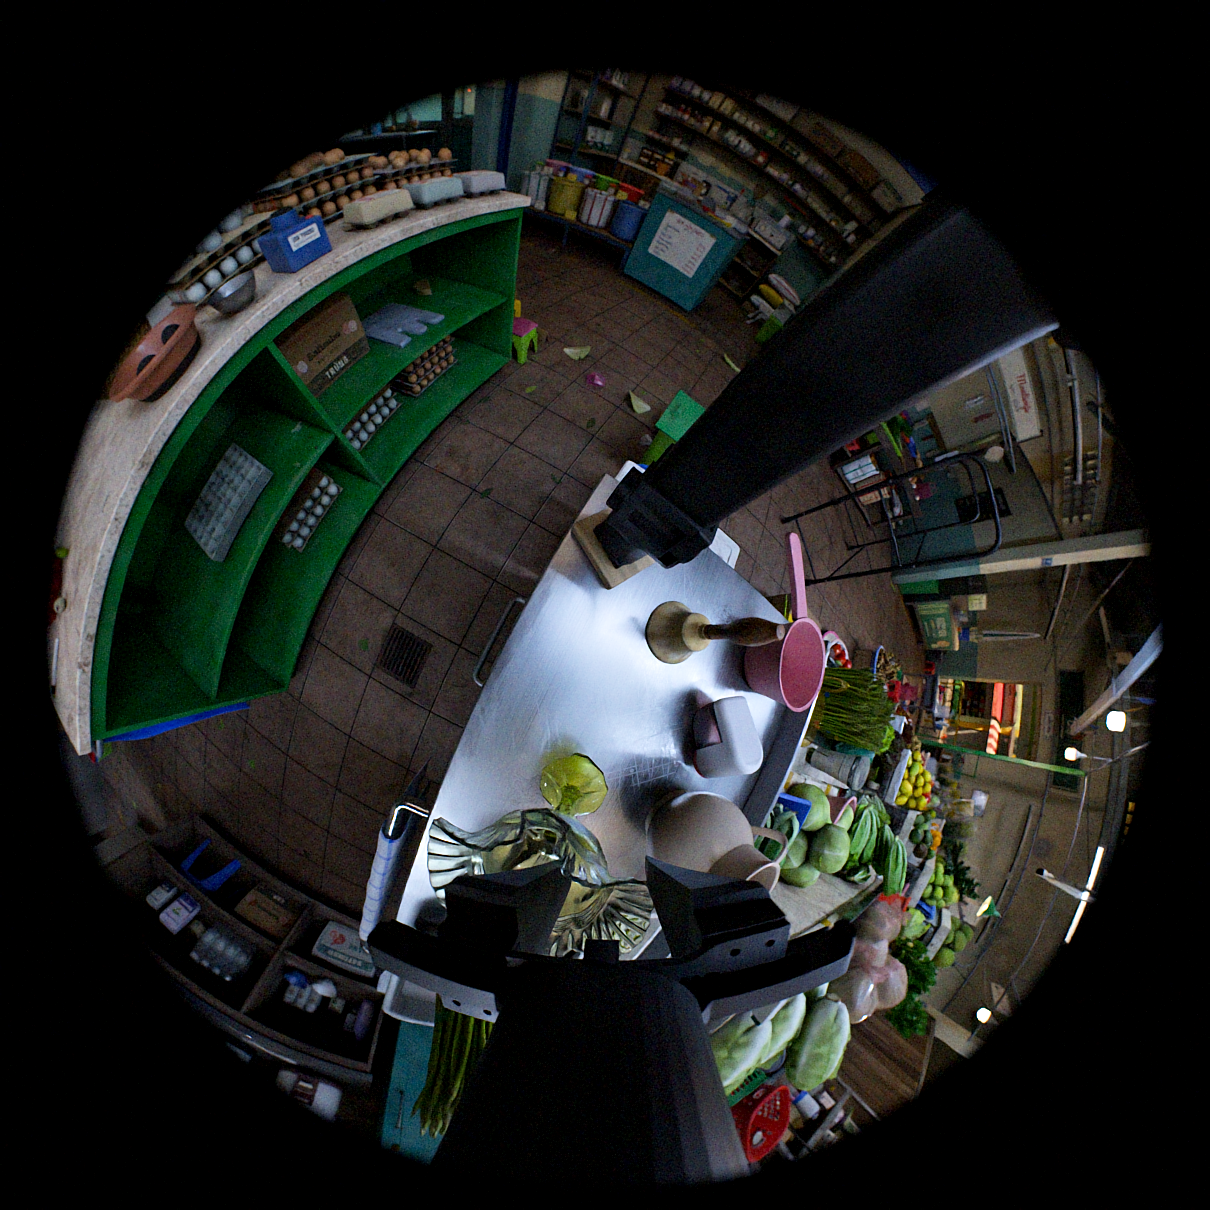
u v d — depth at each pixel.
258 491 0.326
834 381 0.051
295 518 0.545
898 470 1.427
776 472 0.095
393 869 0.280
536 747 0.272
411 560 0.866
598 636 0.297
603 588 0.300
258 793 0.537
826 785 0.783
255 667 0.525
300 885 0.531
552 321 1.032
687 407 0.808
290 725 0.654
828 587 1.754
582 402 1.095
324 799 0.684
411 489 0.854
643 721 0.314
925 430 1.808
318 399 0.383
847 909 0.410
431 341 0.492
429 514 0.885
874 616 2.176
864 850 0.632
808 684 0.342
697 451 0.108
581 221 0.769
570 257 1.059
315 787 0.673
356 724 0.774
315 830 0.641
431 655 0.893
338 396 0.409
